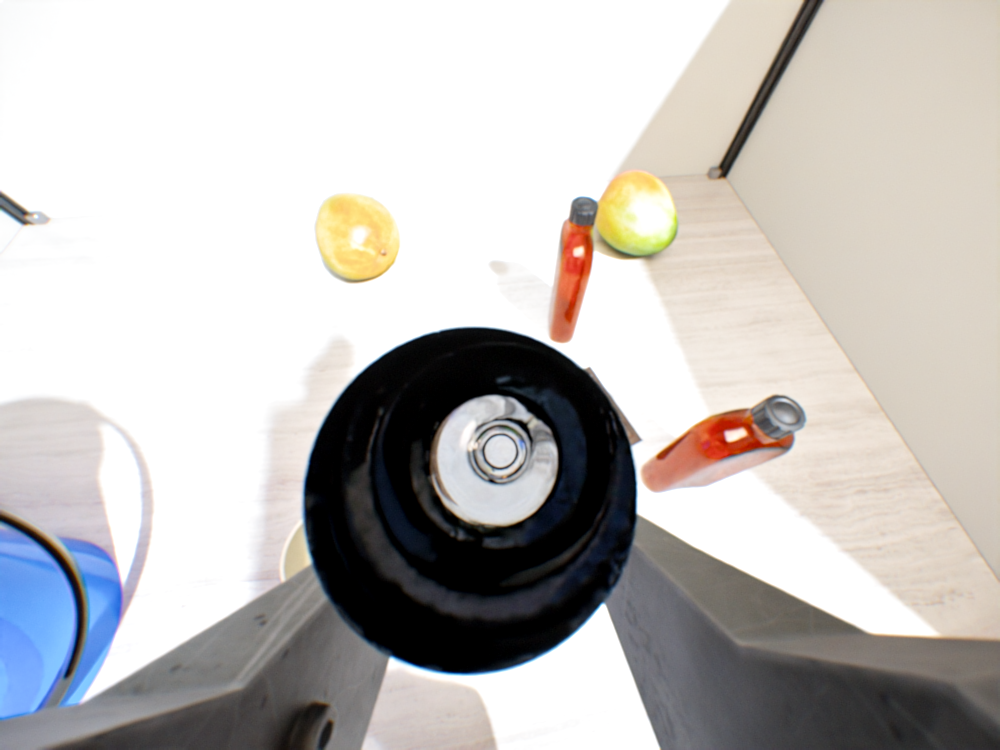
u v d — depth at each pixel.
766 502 0.447
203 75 0.526
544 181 0.743
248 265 0.625
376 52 0.529
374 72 0.549
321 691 0.051
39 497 0.434
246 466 0.457
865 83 0.489
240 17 0.479
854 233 0.524
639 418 0.499
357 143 0.633
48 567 0.335
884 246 0.488
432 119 0.616
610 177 0.756
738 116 0.681
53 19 0.459
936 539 0.430
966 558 0.420
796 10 0.552
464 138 0.649
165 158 0.613
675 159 0.740
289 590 0.055
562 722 0.344
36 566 0.327
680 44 0.570
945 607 0.396
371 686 0.064
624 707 0.350
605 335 0.566
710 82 0.623
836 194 0.544
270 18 0.484
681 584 0.052
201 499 0.436
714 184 0.763
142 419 0.485
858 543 0.426
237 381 0.515
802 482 0.460
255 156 0.629
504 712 0.347
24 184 0.619
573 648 0.372
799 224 0.611
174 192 0.664
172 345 0.543
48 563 0.338
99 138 0.576
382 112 0.597
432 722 0.342
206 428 0.480
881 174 0.482
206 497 0.438
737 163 0.737
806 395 0.521
